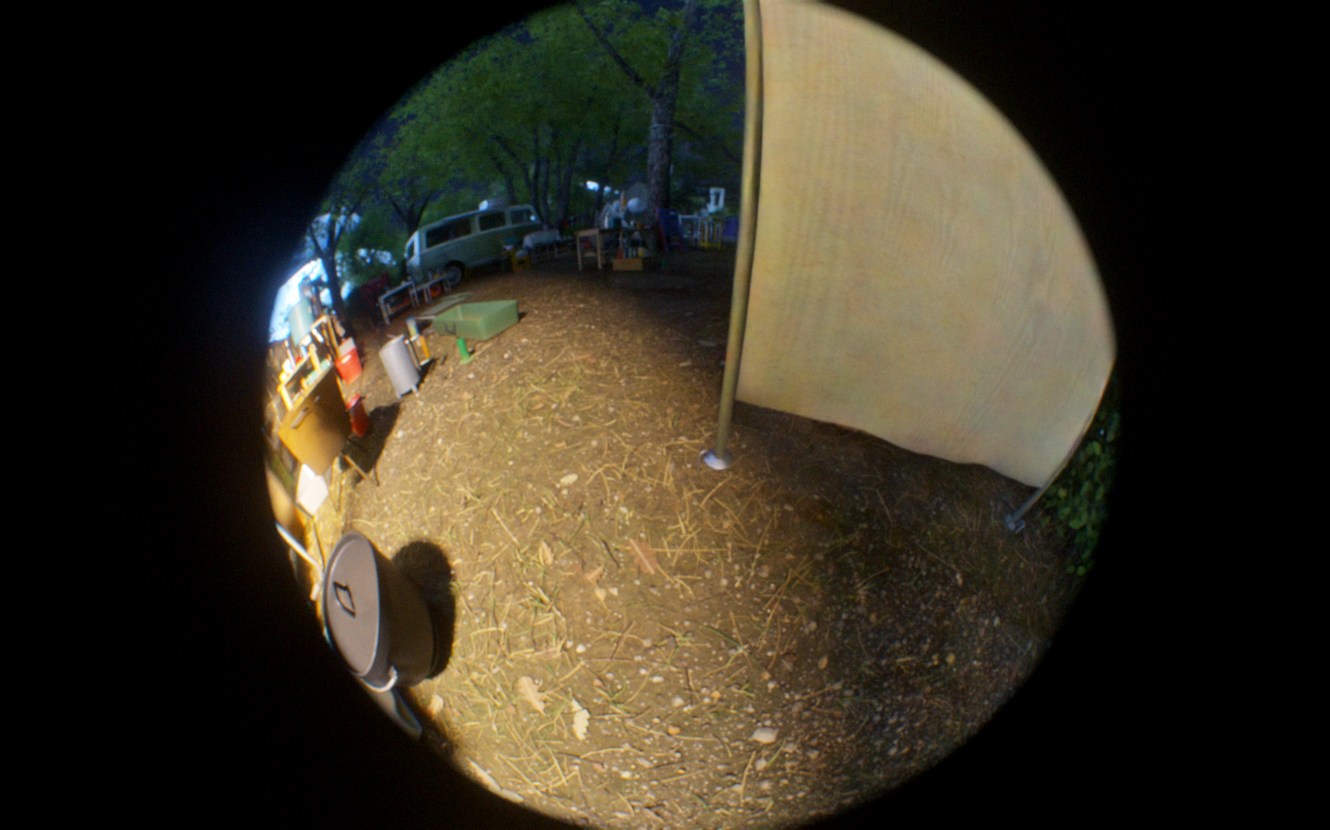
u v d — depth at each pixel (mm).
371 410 601
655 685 217
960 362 236
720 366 862
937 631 203
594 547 384
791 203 233
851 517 432
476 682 139
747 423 645
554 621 270
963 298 194
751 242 278
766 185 229
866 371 330
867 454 562
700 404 698
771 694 201
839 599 307
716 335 1071
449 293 3396
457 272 4111
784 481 506
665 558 380
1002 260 121
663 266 2492
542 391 722
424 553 283
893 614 264
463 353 869
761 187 232
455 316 1426
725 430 478
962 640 157
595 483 488
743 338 372
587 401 692
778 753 112
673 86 1881
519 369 836
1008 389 203
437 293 3546
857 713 138
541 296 1753
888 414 348
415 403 660
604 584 335
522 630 245
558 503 443
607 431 605
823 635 267
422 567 258
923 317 247
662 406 687
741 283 313
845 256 250
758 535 415
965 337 215
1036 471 206
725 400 436
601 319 1222
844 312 293
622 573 353
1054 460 160
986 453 289
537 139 5459
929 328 249
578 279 2228
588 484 484
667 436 600
